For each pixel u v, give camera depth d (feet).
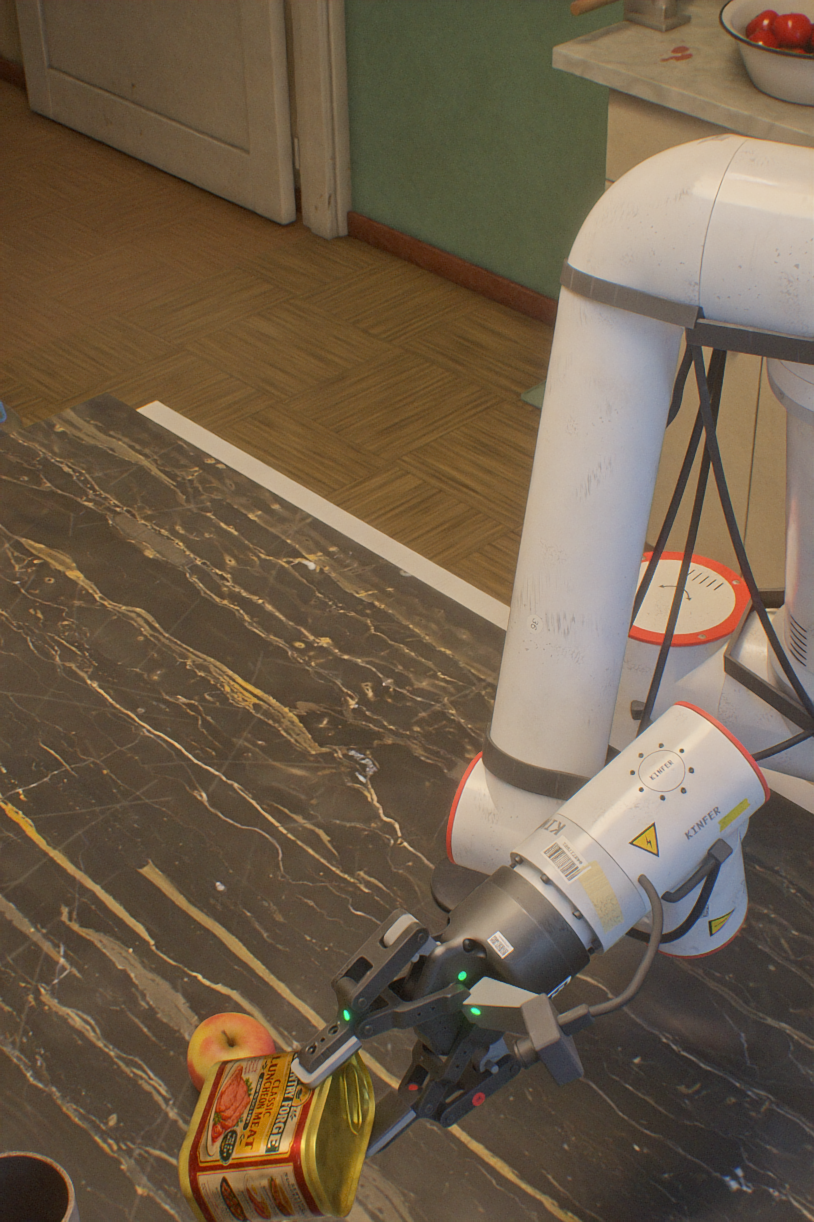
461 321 12.620
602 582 3.887
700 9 9.188
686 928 3.814
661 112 8.622
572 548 3.864
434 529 10.672
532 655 3.957
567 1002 4.602
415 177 12.967
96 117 14.967
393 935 3.524
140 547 6.186
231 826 5.122
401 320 12.647
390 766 5.304
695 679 4.624
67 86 15.085
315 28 12.765
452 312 12.723
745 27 8.484
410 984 3.594
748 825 5.084
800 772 4.620
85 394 11.953
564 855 3.621
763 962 4.692
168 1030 4.556
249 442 11.453
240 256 13.458
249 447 11.408
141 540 6.218
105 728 5.459
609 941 3.648
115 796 5.227
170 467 6.570
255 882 4.950
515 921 3.579
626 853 3.619
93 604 5.941
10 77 16.149
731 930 4.078
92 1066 4.472
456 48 12.151
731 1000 4.596
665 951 4.108
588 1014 3.433
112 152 14.975
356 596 5.947
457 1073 3.640
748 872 4.943
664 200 3.582
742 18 8.469
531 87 11.813
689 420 9.319
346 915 4.849
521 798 4.040
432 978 3.564
